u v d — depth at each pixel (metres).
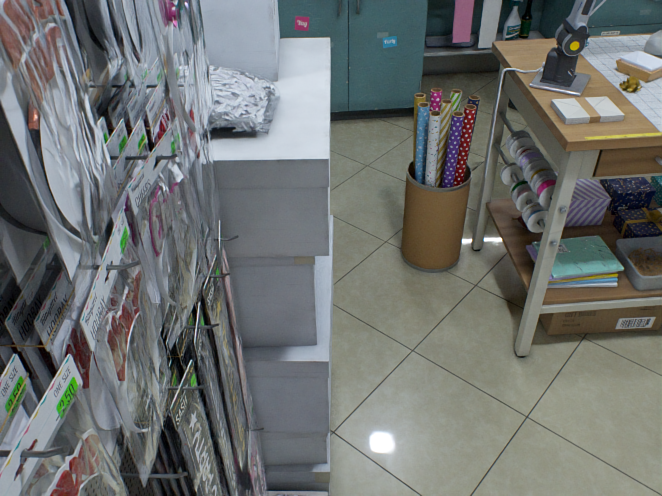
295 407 1.478
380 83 3.444
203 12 1.179
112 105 0.754
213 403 0.937
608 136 1.649
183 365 0.871
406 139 3.459
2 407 0.430
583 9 1.744
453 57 4.043
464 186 2.360
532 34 3.864
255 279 1.270
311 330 1.369
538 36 3.837
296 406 1.476
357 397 2.117
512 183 2.215
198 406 0.839
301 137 1.091
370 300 2.478
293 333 1.374
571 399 2.088
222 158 1.043
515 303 2.445
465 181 2.496
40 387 0.567
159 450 0.835
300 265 1.249
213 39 1.212
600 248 2.186
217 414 0.971
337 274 2.603
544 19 3.803
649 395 2.093
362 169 3.231
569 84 1.866
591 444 1.955
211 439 1.026
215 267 0.965
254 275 1.263
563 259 2.146
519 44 2.148
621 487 1.842
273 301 1.311
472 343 2.291
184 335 0.865
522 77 1.943
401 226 2.846
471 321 2.376
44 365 0.543
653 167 1.747
